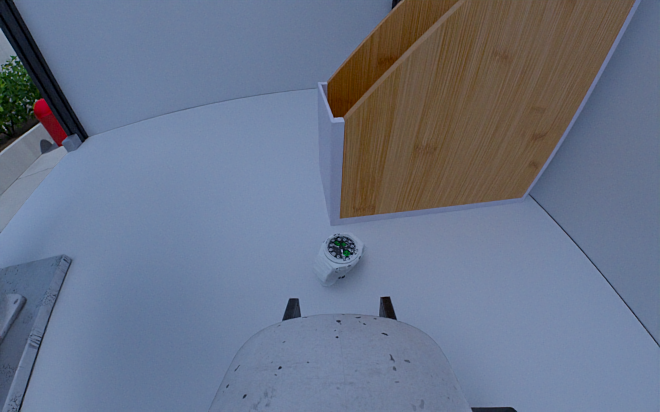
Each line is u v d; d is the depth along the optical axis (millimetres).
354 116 146
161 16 298
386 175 189
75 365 112
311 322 64
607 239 172
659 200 120
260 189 259
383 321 65
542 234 221
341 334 57
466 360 139
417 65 125
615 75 133
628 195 147
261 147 321
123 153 323
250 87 460
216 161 298
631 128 133
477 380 128
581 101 152
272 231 219
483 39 114
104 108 364
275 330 63
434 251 207
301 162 296
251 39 389
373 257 202
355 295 177
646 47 101
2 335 100
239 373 50
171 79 387
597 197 179
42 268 152
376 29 174
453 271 192
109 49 296
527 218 238
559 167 219
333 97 218
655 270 125
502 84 138
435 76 131
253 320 160
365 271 192
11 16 171
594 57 120
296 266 194
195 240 207
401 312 167
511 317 159
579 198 200
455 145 176
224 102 455
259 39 394
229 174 278
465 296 175
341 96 219
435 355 56
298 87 494
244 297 172
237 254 199
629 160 141
